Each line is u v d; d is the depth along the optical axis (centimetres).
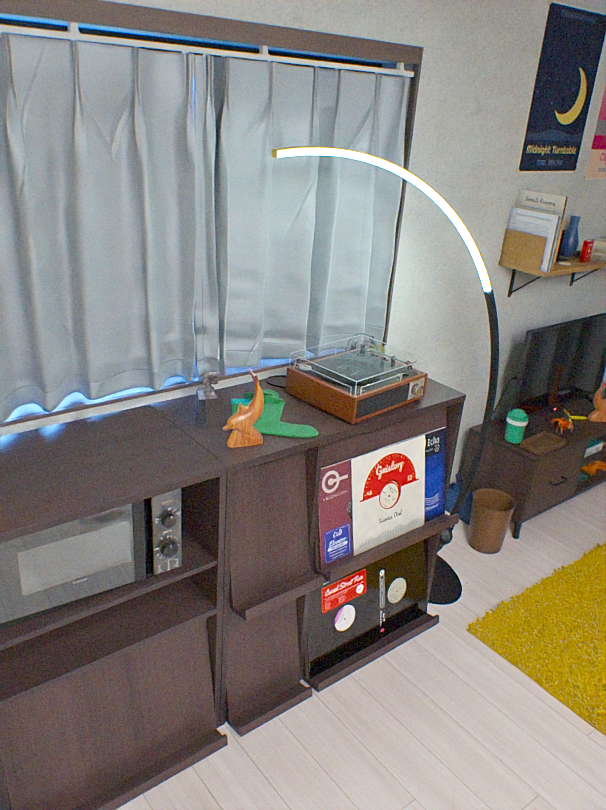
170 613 183.0
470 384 307.0
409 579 244.6
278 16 186.5
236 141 194.6
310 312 234.2
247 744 201.2
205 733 200.5
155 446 175.9
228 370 222.7
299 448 182.9
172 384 209.1
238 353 220.3
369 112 218.3
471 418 317.5
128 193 181.5
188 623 181.5
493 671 234.1
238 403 201.8
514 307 306.3
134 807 181.4
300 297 223.5
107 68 165.4
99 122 169.3
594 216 319.6
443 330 280.9
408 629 245.7
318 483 193.3
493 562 290.3
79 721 173.8
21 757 165.9
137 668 181.4
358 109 215.5
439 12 220.0
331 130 211.1
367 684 225.0
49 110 162.0
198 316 204.6
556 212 266.2
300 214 213.4
